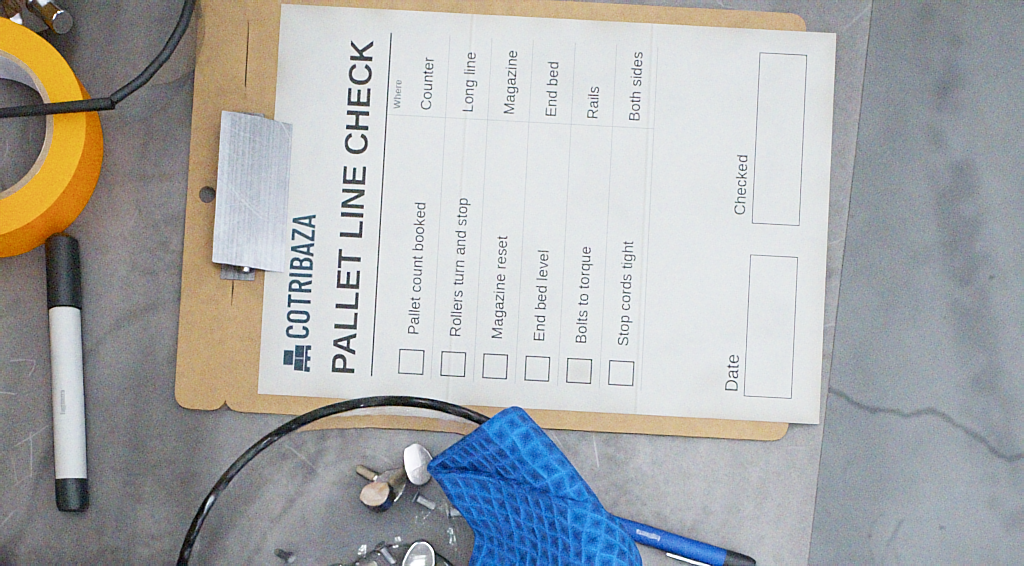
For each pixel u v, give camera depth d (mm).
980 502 1485
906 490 1486
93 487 634
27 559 632
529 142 636
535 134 637
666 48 638
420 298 633
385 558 621
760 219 635
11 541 633
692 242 634
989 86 1504
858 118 641
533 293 634
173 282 637
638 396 632
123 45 642
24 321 637
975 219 1498
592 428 632
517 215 635
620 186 636
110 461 634
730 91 637
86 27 642
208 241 635
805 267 634
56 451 621
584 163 636
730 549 632
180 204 639
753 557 632
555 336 633
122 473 634
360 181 636
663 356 632
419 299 633
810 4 643
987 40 1506
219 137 637
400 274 634
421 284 634
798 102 637
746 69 638
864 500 1485
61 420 619
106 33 642
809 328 633
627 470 634
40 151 640
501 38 638
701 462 634
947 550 1483
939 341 1492
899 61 1505
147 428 635
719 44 638
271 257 631
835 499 1485
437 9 639
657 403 631
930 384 1490
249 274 633
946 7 1507
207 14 639
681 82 637
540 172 636
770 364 632
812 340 633
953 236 1497
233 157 624
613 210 635
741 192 635
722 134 636
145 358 636
